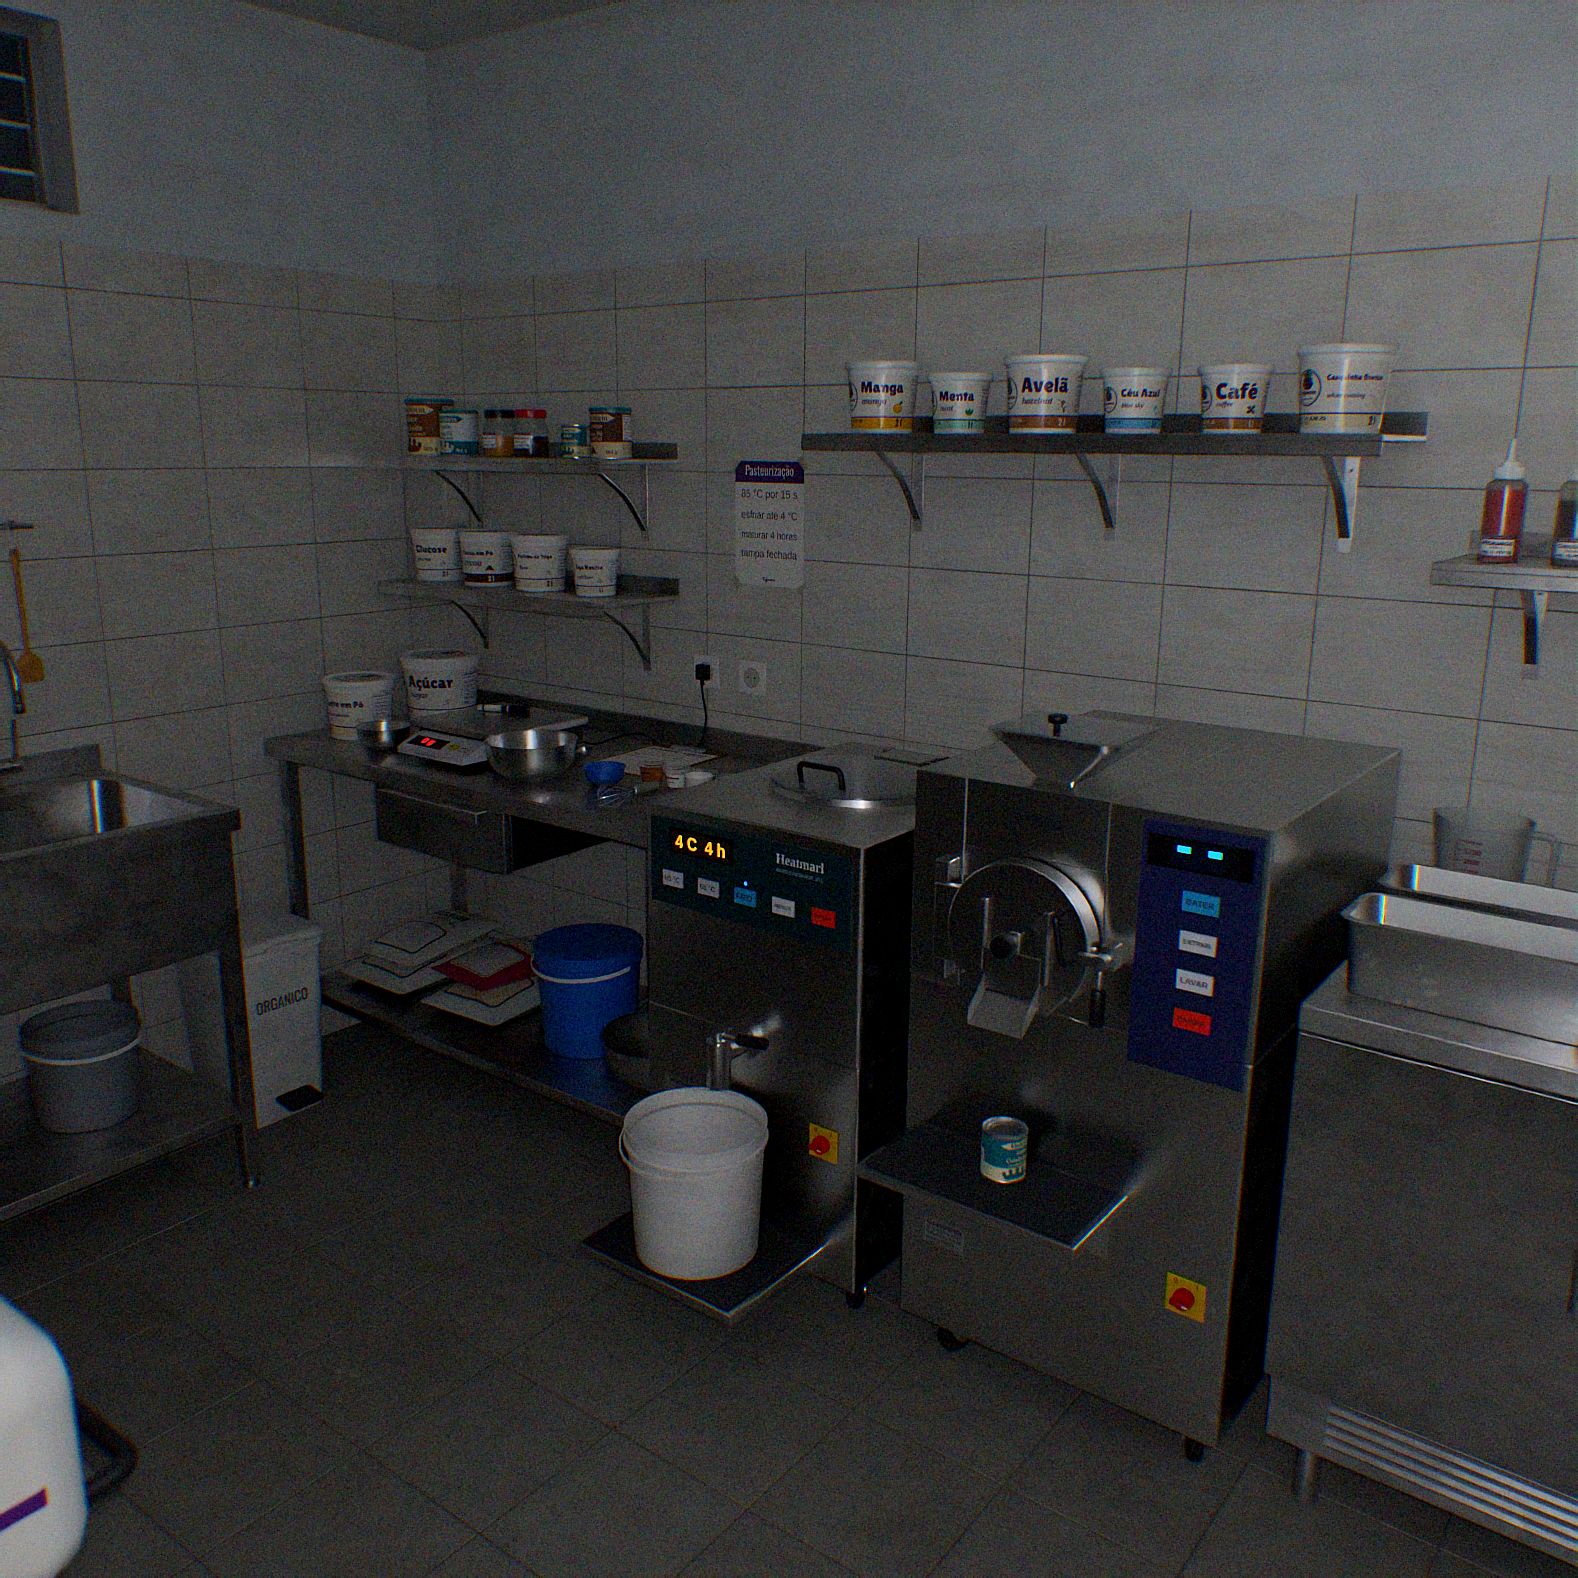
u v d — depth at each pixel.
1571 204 2.223
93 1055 2.963
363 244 3.690
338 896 3.939
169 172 3.252
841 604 3.242
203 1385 2.498
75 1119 2.984
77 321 3.138
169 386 3.329
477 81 3.651
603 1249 2.598
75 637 3.240
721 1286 2.484
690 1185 2.444
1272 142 2.481
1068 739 2.334
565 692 3.873
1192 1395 2.204
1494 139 2.272
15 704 2.902
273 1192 3.141
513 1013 3.558
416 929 3.852
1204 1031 2.068
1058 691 2.939
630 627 3.673
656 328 3.432
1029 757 2.231
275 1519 2.188
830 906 2.451
